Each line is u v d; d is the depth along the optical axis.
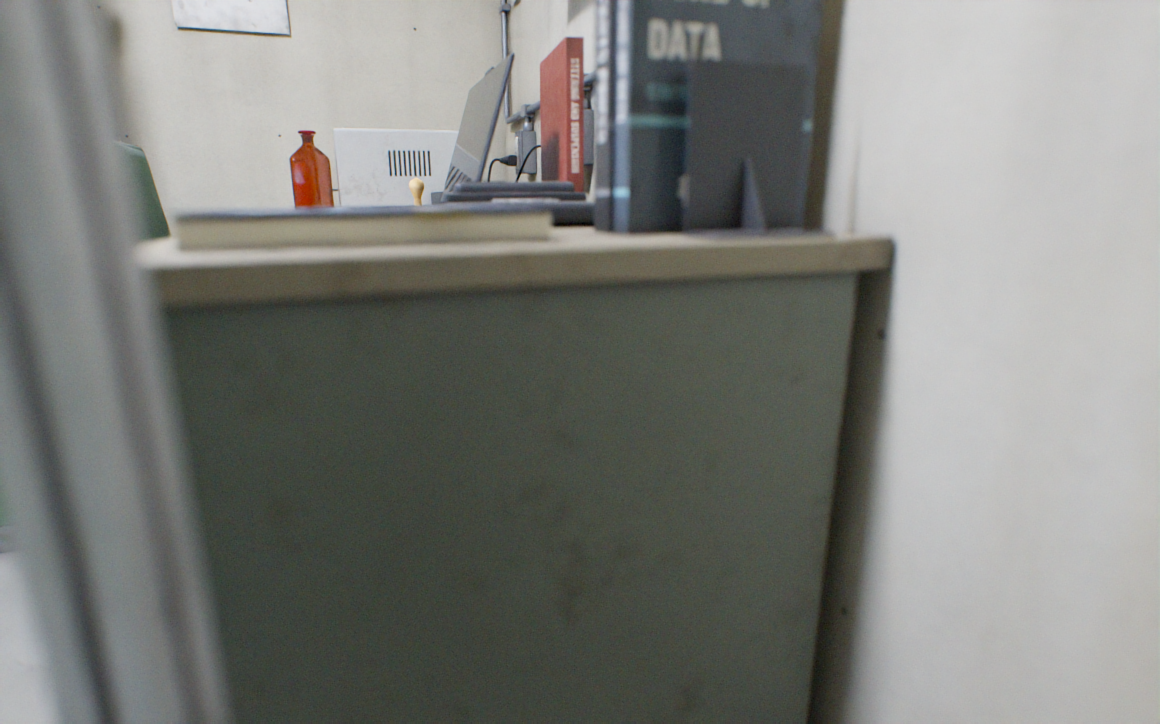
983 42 0.480
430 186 1.596
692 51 0.573
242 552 0.473
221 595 0.477
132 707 0.238
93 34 0.209
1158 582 0.403
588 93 1.277
